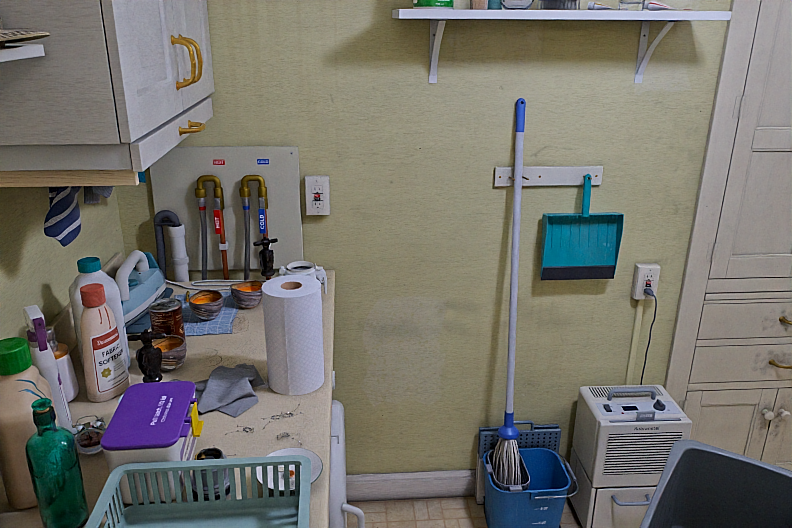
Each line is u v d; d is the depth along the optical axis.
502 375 2.304
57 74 1.091
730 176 2.082
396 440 2.368
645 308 2.251
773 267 2.209
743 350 2.317
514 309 2.093
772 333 2.301
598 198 2.097
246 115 1.925
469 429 2.374
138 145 1.171
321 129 1.955
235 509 1.078
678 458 1.293
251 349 1.609
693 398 2.374
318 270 1.856
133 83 1.157
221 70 1.875
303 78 1.900
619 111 2.002
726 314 2.260
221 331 1.695
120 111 1.120
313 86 1.909
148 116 1.243
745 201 2.125
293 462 1.052
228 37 1.845
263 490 1.072
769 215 2.148
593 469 2.163
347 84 1.915
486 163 2.029
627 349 2.304
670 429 2.099
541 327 2.247
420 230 2.091
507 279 2.174
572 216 2.084
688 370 2.330
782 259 2.201
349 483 2.405
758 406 2.410
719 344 2.301
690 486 1.354
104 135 1.131
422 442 2.379
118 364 1.399
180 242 1.987
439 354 2.256
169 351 1.469
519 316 2.226
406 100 1.943
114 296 1.443
